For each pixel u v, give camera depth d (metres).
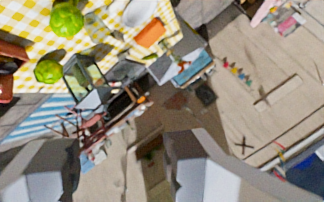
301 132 3.235
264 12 3.046
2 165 3.384
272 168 3.278
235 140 3.560
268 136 3.390
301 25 3.212
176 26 1.182
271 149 3.344
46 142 0.054
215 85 3.836
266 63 3.583
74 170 0.056
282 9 3.337
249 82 3.597
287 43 3.514
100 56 0.899
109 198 4.221
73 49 0.722
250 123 3.519
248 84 3.598
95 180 4.404
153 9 0.816
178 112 4.003
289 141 3.273
